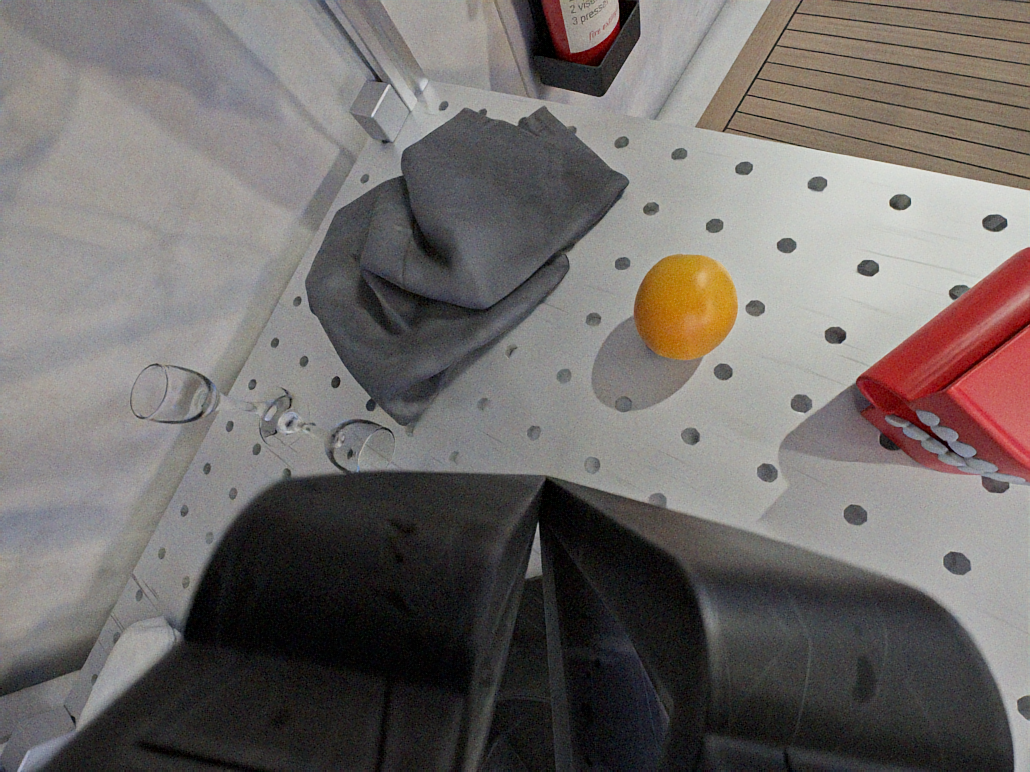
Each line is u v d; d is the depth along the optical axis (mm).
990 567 215
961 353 191
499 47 603
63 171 318
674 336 242
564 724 53
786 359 267
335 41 427
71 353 376
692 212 308
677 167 319
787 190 288
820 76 1039
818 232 276
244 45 370
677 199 314
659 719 53
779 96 1063
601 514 50
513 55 632
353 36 357
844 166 279
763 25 1119
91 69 304
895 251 259
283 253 493
